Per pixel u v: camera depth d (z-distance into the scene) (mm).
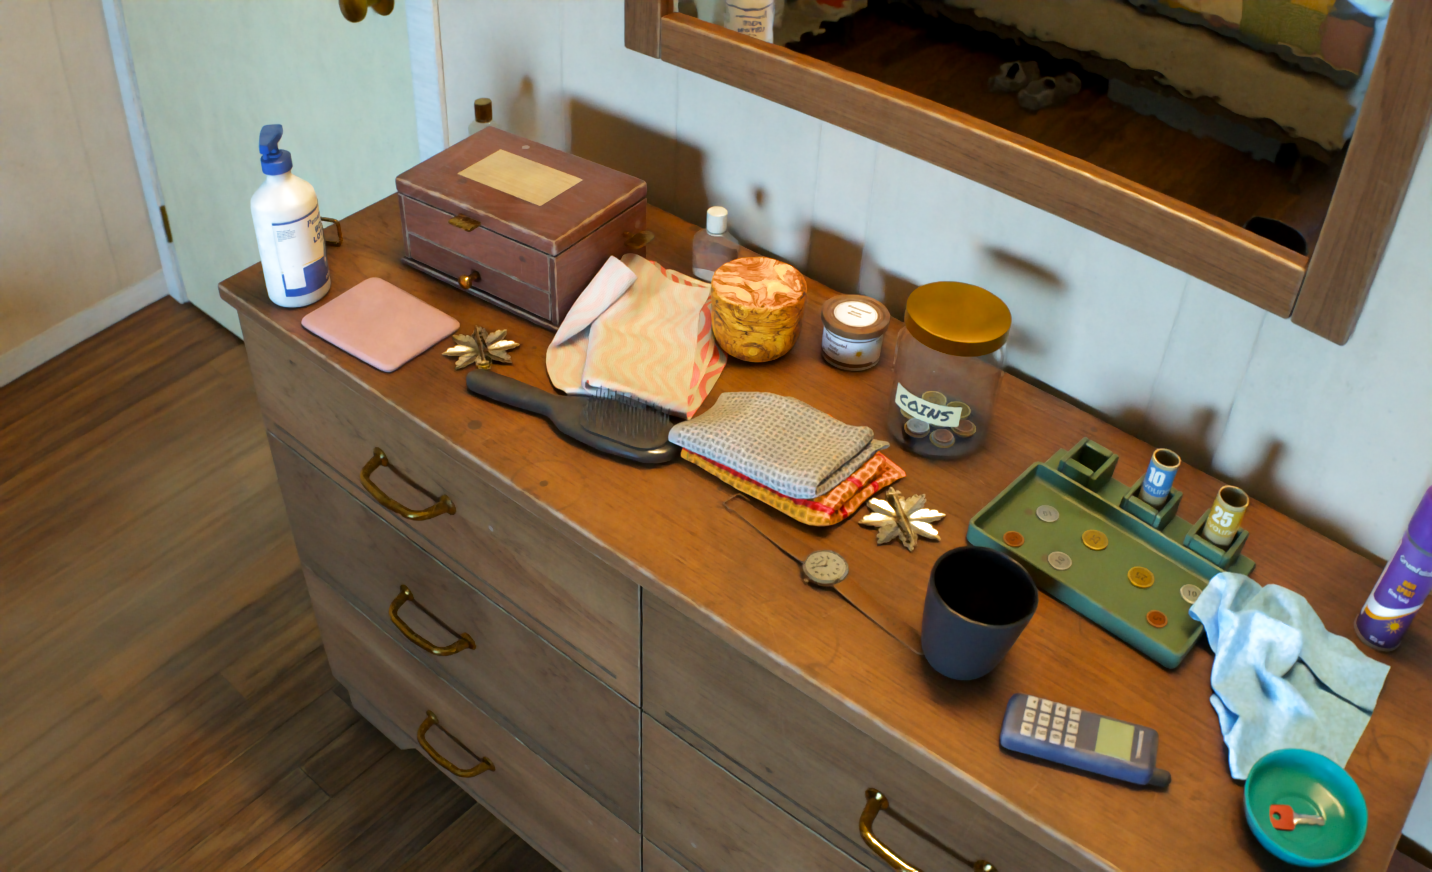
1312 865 796
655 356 1235
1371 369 985
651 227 1448
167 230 2595
